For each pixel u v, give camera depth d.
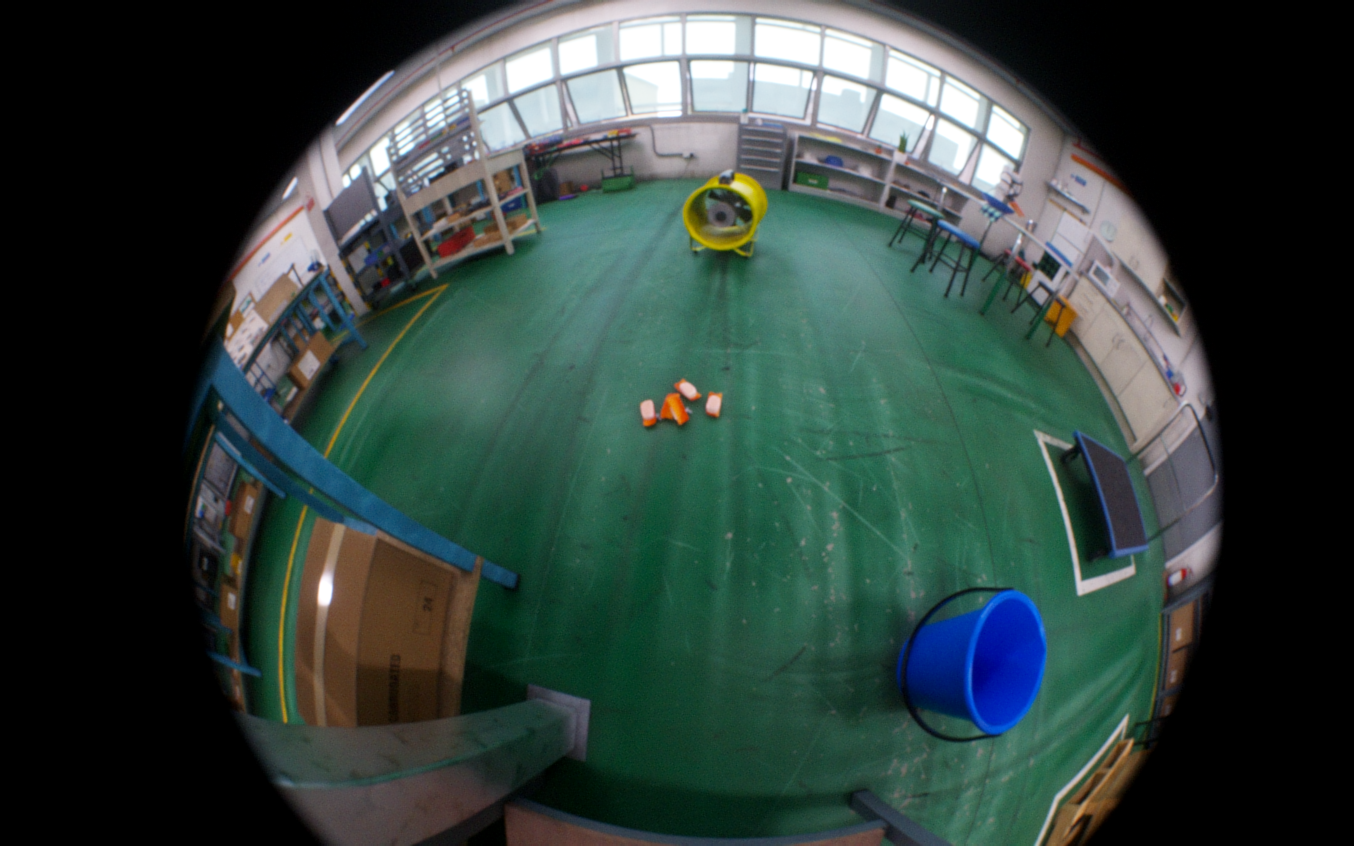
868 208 2.401
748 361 0.982
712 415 0.865
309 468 0.163
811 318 1.116
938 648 0.456
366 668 0.237
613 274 1.291
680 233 1.555
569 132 1.927
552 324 1.107
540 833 0.266
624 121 1.897
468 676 0.549
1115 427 1.073
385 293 1.747
